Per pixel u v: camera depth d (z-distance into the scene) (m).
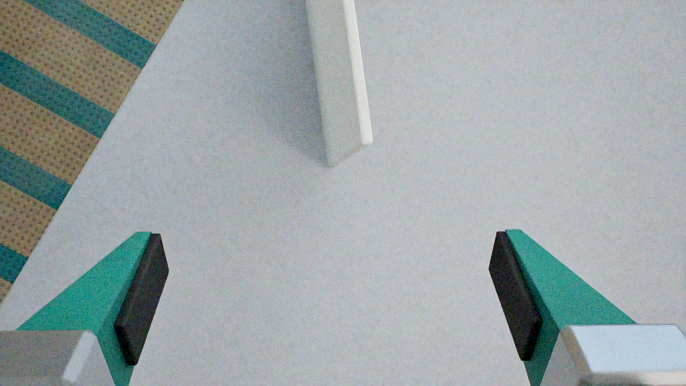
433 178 0.311
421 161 0.311
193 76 0.295
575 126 0.324
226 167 0.296
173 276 0.291
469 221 0.313
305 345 0.299
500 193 0.316
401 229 0.308
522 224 0.317
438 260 0.310
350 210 0.304
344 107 0.216
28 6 1.040
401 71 0.311
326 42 0.241
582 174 0.323
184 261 0.292
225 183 0.296
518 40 0.320
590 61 0.326
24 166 1.031
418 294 0.308
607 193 0.325
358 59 0.189
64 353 0.085
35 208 1.031
